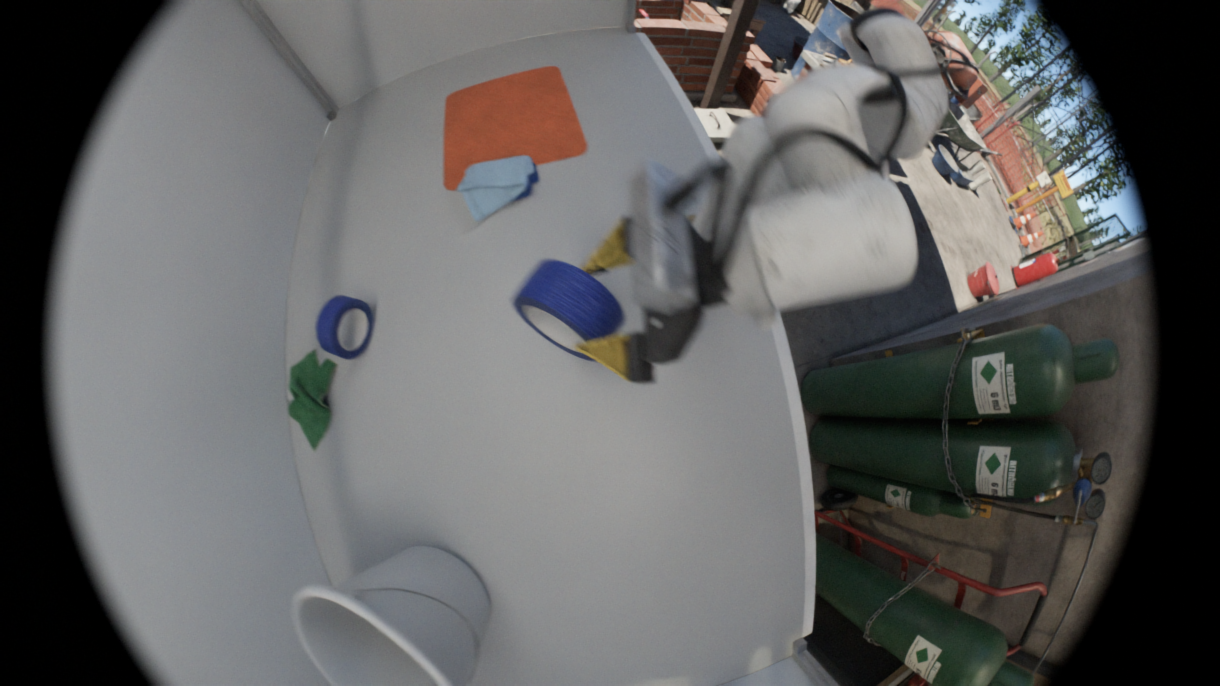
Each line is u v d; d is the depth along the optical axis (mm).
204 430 258
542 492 505
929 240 1514
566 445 517
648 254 161
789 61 1764
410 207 583
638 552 490
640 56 665
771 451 516
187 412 223
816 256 147
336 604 288
